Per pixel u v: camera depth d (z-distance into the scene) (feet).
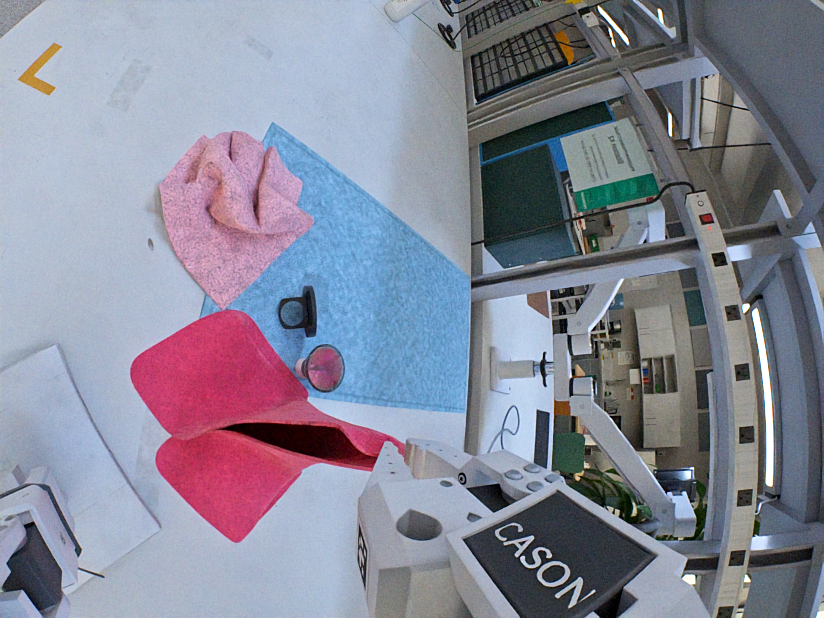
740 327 1.083
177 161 0.837
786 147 0.899
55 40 0.424
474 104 3.481
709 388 1.418
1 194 0.395
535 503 0.191
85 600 0.389
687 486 1.742
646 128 1.994
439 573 0.184
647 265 1.691
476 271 2.758
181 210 0.779
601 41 2.208
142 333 0.729
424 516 0.247
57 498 0.351
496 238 2.491
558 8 2.847
